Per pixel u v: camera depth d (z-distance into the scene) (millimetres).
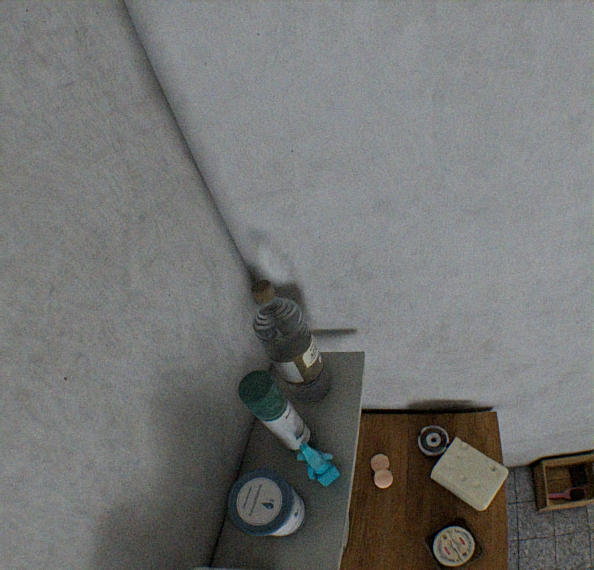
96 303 315
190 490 412
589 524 898
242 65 390
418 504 737
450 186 452
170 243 442
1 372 203
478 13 276
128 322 357
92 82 301
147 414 365
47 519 205
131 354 355
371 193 494
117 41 331
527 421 927
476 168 420
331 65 370
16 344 221
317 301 700
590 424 885
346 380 632
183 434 422
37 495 204
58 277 271
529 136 363
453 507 696
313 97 406
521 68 305
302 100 412
